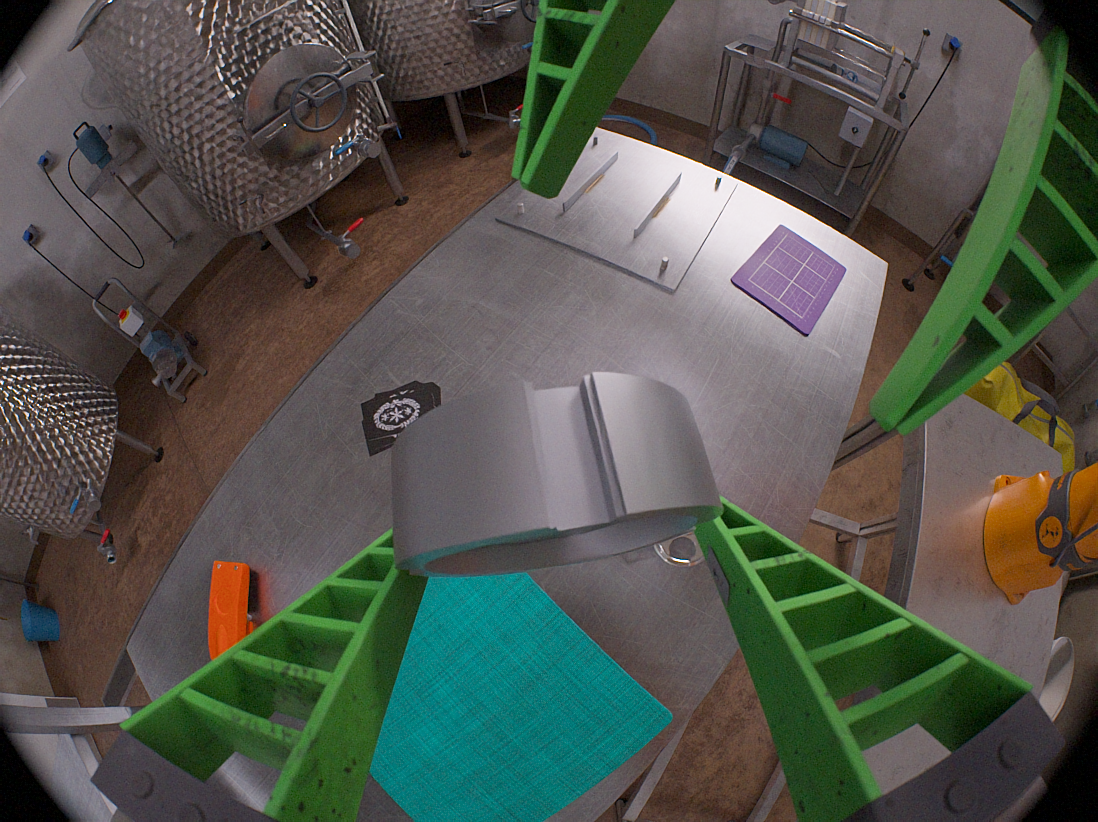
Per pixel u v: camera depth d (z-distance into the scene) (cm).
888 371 126.2
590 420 5.8
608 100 6.1
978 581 28.4
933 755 20.3
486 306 52.4
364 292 163.7
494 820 26.7
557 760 29.6
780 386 44.0
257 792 26.6
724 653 32.8
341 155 130.3
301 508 42.9
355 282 167.1
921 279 143.8
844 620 5.3
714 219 55.7
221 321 170.3
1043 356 91.2
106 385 116.4
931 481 35.0
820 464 39.6
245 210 120.8
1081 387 78.5
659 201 55.9
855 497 109.2
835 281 49.6
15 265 70.6
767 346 46.4
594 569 37.9
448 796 28.1
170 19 47.4
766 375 44.8
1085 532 14.0
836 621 5.3
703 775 79.8
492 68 158.8
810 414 42.2
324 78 96.6
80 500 89.8
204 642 35.6
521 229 58.2
